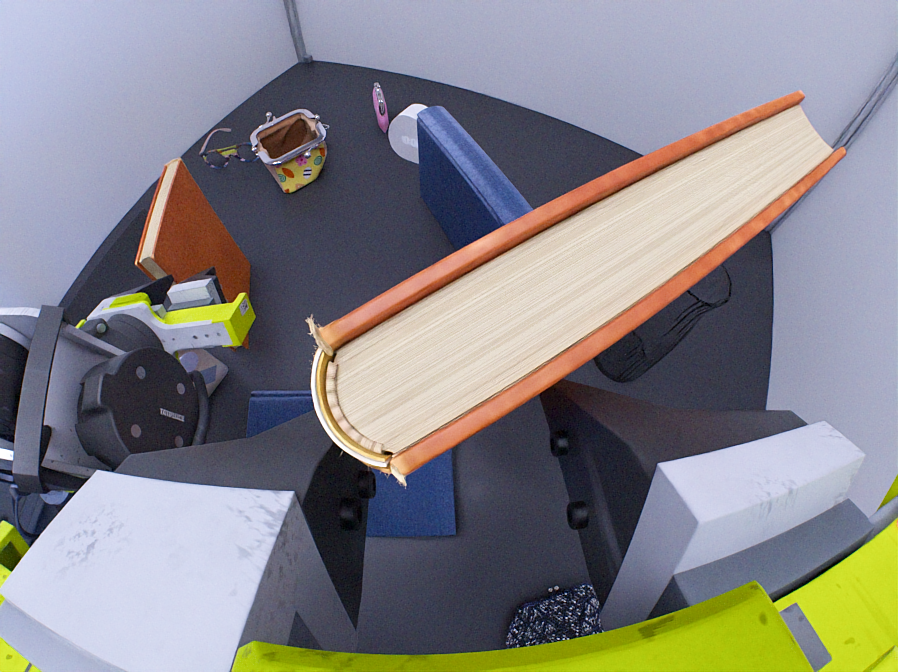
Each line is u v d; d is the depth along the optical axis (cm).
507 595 36.5
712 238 5.8
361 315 5.2
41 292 45.4
